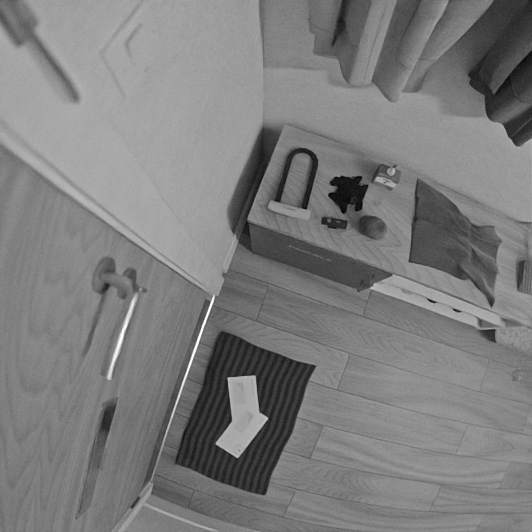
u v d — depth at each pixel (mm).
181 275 896
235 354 1431
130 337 647
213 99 629
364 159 1087
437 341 1448
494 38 482
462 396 1405
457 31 447
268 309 1467
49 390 384
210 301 1423
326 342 1447
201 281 1053
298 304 1472
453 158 946
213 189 886
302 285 1484
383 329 1457
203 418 1385
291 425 1380
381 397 1409
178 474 1346
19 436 321
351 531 1298
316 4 506
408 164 1091
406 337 1451
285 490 1339
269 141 1294
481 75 508
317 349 1442
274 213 1055
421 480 1340
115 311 542
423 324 1460
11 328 284
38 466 374
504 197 996
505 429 1371
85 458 551
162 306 798
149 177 503
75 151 284
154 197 511
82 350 459
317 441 1378
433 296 1234
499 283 1026
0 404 279
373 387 1417
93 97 295
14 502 308
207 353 1436
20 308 293
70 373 436
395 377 1423
